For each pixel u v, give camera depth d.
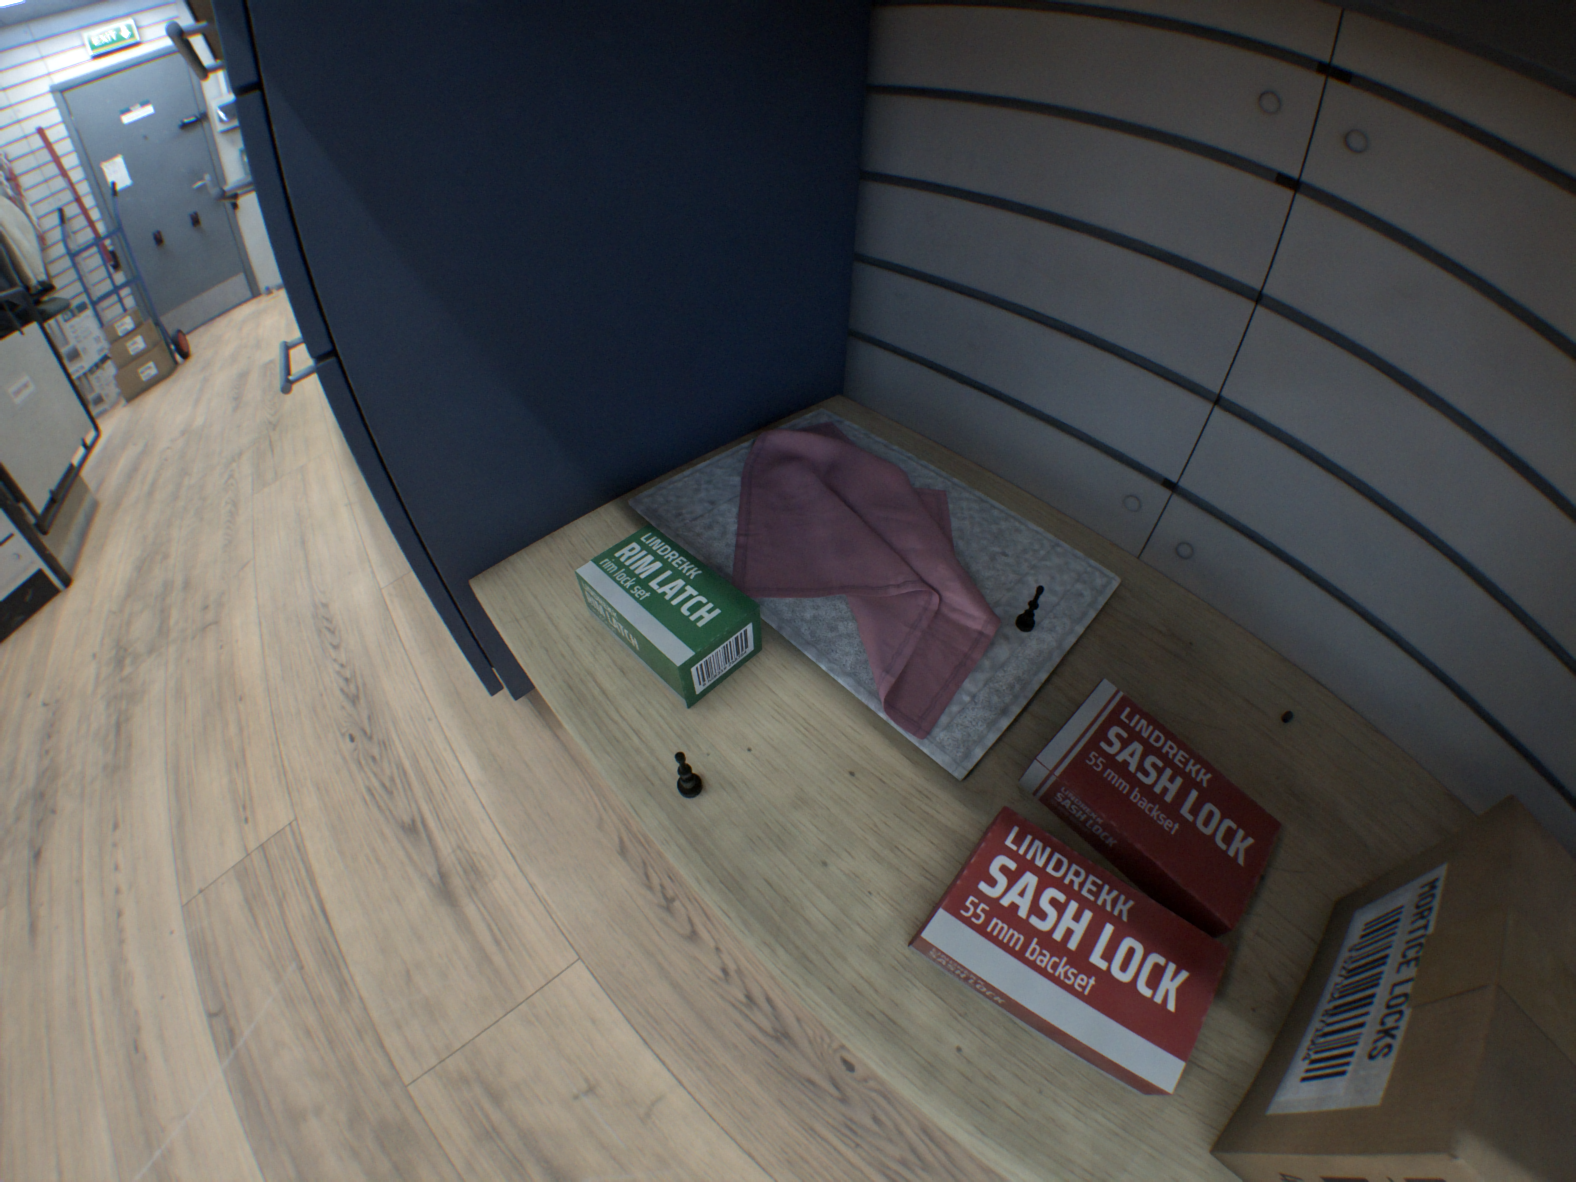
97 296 1.637
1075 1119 0.224
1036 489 0.618
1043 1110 0.229
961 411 0.636
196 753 0.554
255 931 0.423
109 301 1.731
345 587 0.794
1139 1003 0.239
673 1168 0.358
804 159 0.462
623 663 0.420
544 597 0.461
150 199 1.621
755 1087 0.416
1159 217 0.366
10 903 0.288
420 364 0.339
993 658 0.433
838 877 0.323
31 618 0.661
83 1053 0.229
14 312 0.902
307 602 0.767
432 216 0.282
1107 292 0.440
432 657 0.713
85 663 0.612
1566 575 0.217
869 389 0.720
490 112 0.262
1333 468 0.371
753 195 0.454
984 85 0.391
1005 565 0.504
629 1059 0.423
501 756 0.624
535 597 0.461
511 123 0.277
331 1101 0.327
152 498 0.997
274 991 0.385
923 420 0.684
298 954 0.422
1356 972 0.210
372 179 0.236
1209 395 0.429
